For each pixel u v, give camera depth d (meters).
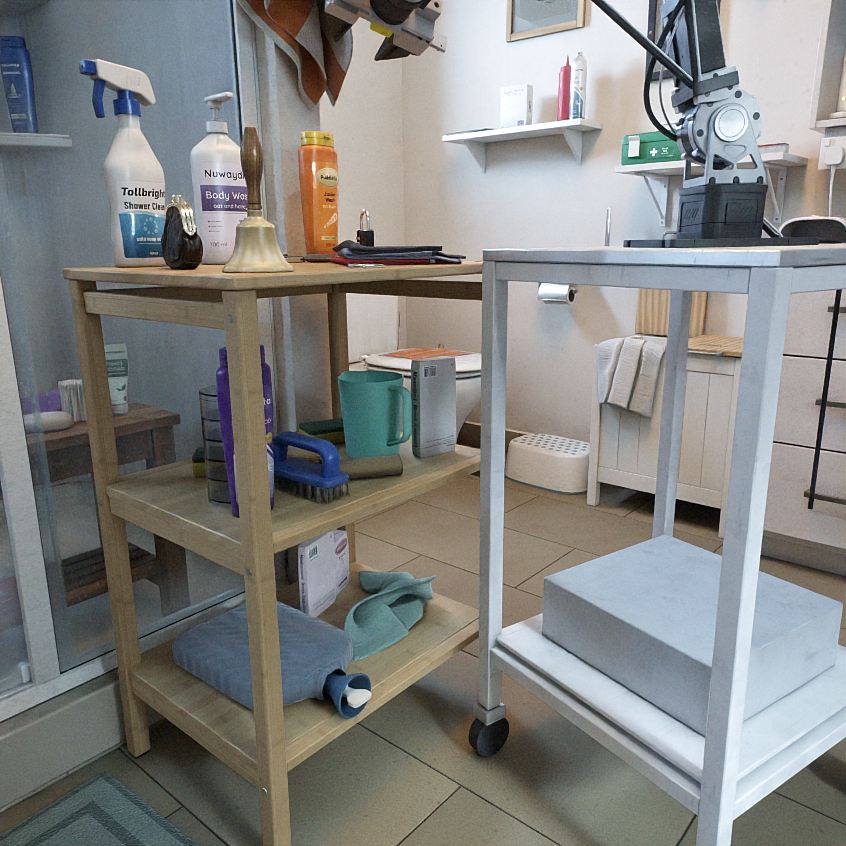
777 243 0.909
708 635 0.959
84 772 1.178
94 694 1.190
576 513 2.249
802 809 1.089
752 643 0.940
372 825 1.062
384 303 2.745
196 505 0.999
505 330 1.032
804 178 2.038
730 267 0.721
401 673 1.138
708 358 1.985
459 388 2.365
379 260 1.032
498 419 1.059
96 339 1.043
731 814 0.831
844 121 1.786
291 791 1.129
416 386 1.177
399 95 2.884
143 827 1.056
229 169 1.093
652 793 1.119
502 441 1.072
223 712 1.050
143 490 1.062
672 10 0.887
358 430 1.173
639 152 2.095
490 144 2.674
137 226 1.005
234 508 0.946
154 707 1.129
